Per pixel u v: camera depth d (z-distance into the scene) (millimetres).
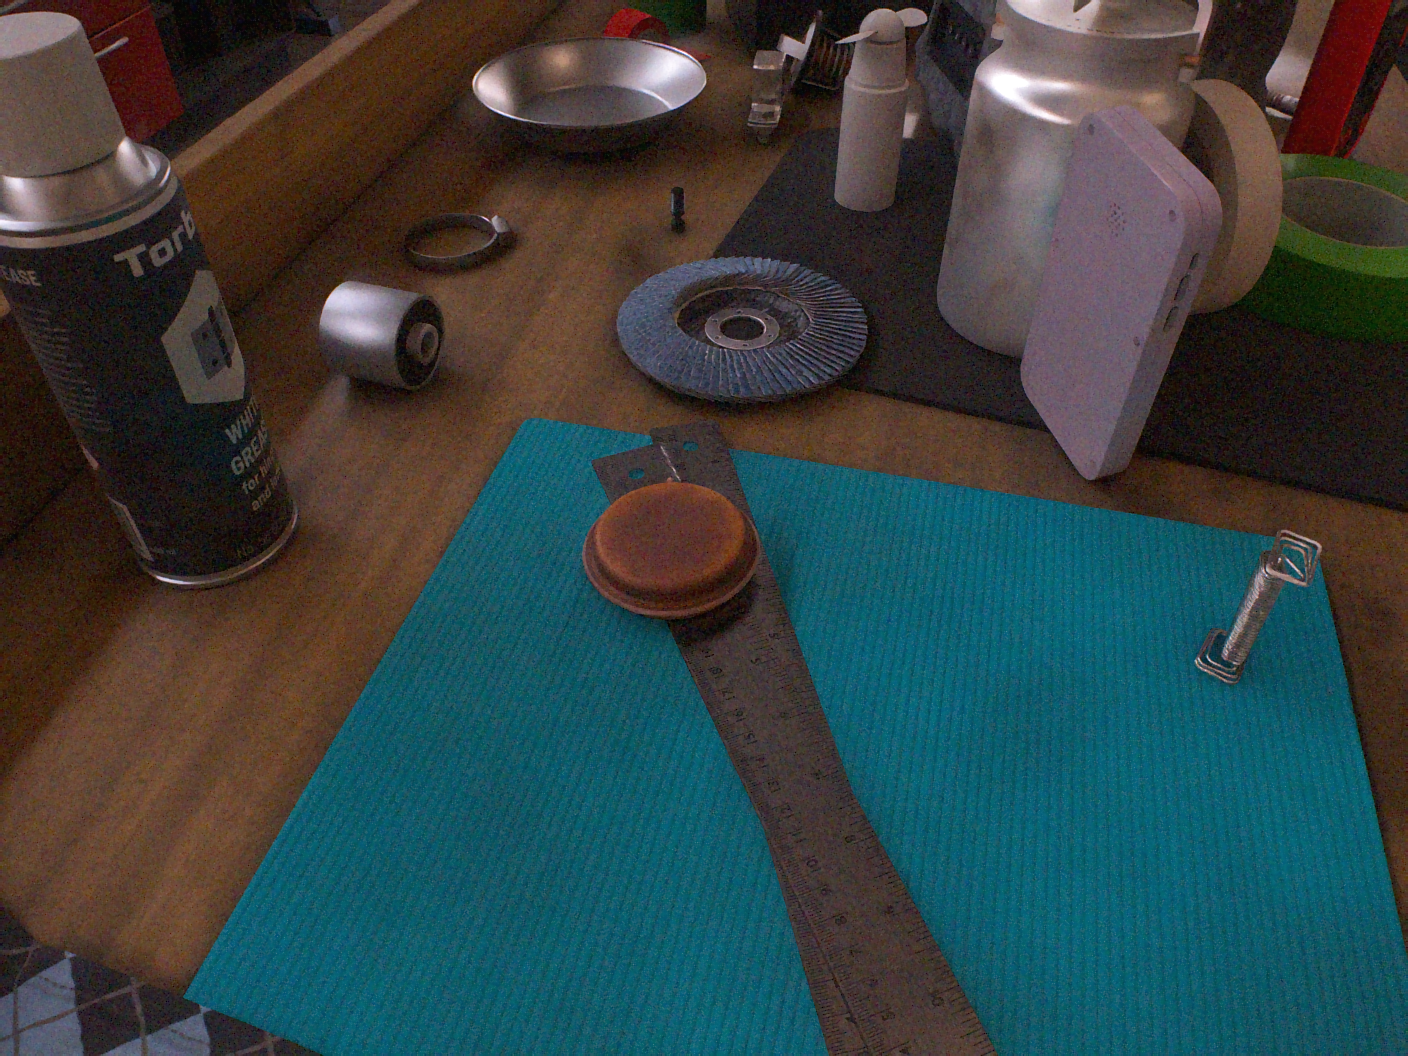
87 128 308
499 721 365
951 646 390
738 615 397
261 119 543
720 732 360
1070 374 449
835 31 793
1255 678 379
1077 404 450
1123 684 377
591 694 373
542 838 333
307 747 361
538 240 610
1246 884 322
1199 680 379
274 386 509
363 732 361
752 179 667
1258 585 357
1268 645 390
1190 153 598
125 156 323
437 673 380
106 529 437
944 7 675
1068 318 438
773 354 502
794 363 498
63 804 344
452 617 399
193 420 367
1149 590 410
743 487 452
